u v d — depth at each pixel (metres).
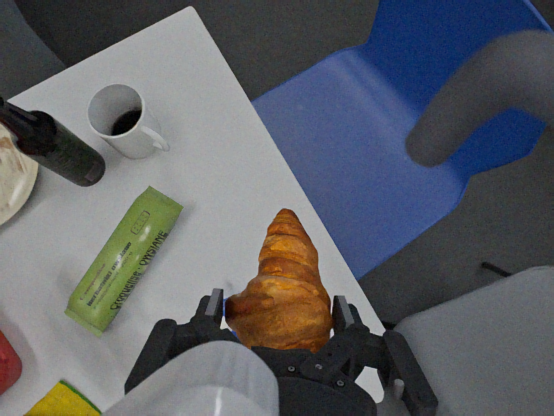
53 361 0.548
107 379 0.543
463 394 0.798
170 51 0.640
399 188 0.883
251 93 1.428
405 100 0.898
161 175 0.599
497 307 0.820
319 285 0.268
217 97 0.622
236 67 1.449
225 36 1.476
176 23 0.650
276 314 0.242
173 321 0.216
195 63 0.635
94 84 0.631
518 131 0.691
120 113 0.595
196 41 0.643
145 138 0.554
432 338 0.806
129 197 0.593
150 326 0.556
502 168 1.359
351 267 0.831
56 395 0.530
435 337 0.806
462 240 1.312
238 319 0.249
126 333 0.554
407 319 0.803
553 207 1.329
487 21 0.652
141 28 1.489
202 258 0.573
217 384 0.074
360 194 0.885
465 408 0.793
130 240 0.527
